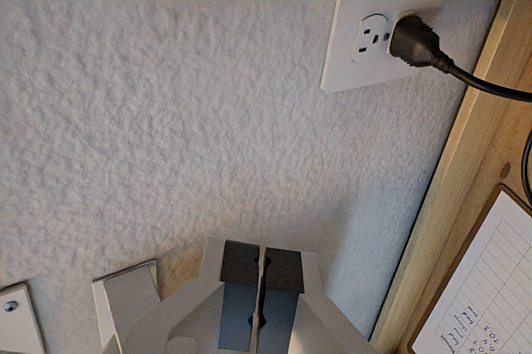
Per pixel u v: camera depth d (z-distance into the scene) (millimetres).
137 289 315
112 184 282
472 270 566
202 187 327
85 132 254
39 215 265
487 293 553
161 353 77
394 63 367
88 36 227
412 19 341
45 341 321
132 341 78
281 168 365
